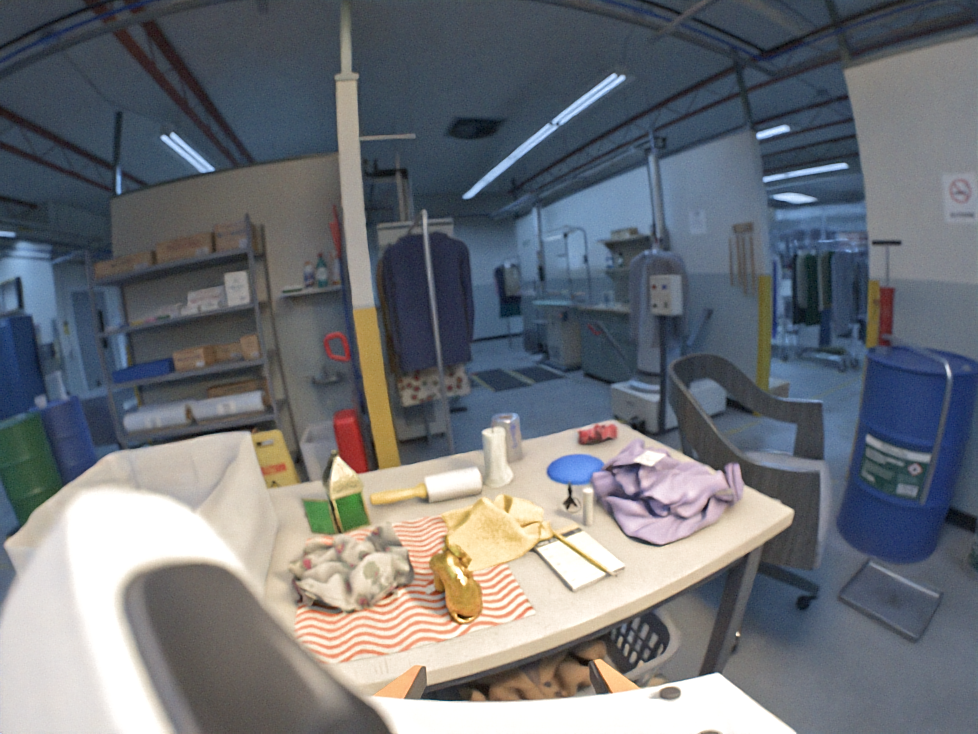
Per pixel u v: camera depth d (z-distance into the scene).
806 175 5.273
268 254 2.728
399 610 0.468
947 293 1.172
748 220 2.789
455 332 2.234
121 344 4.697
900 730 0.503
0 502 1.996
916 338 1.374
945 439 0.975
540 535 0.588
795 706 0.759
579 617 0.435
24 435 1.527
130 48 1.229
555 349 5.535
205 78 2.155
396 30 2.222
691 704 0.075
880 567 1.147
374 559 0.490
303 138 3.872
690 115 3.395
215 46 1.829
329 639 0.413
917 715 0.510
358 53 2.436
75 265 3.560
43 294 3.071
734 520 0.567
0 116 1.205
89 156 2.435
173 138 2.394
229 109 2.754
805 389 3.497
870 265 1.568
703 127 4.382
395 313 2.122
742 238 2.837
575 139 5.050
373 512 0.725
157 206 2.349
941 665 0.606
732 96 2.829
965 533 1.066
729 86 3.118
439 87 3.244
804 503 0.846
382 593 0.467
